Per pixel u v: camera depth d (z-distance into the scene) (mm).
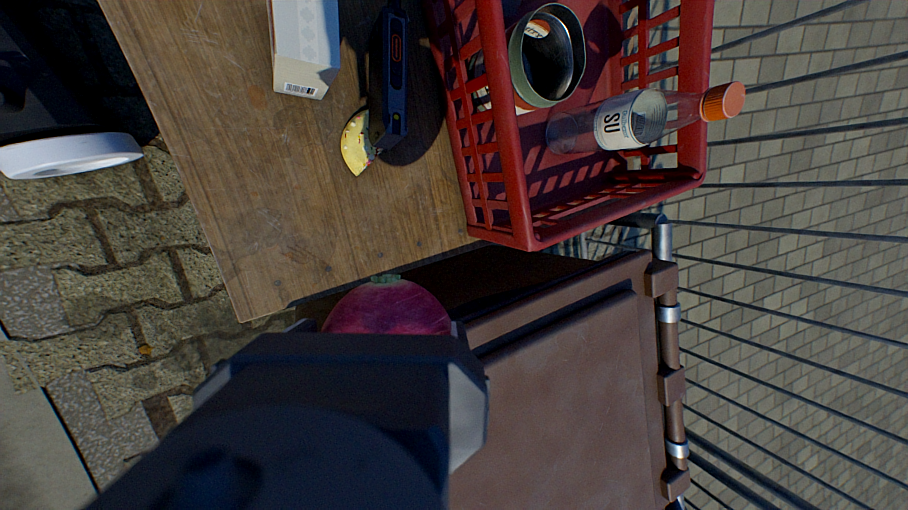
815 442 1029
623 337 523
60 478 1007
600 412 526
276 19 257
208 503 60
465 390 147
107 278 964
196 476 59
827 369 953
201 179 351
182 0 328
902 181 774
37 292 924
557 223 438
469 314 448
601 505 560
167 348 1043
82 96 802
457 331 208
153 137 956
